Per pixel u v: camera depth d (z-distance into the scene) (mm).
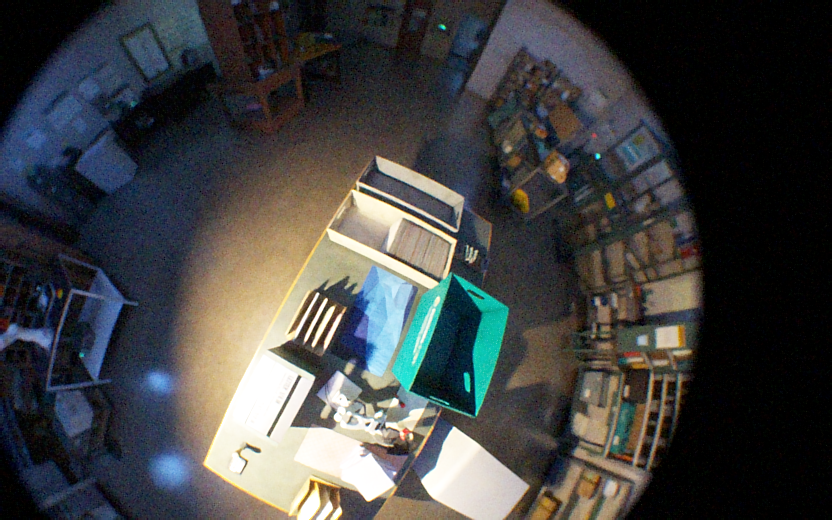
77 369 1369
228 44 1067
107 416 1218
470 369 654
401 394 789
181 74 2021
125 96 1629
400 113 2505
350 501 643
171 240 1843
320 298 883
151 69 1667
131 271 1745
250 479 662
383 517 1165
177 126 2521
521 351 1581
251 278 1739
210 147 2250
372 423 563
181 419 1377
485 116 2788
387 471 614
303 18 3155
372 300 893
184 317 1632
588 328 1506
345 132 2290
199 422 1386
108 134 1664
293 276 1749
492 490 558
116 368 1445
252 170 2085
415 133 2351
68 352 1301
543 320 1666
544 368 1519
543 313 1688
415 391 560
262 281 1734
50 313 739
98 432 1135
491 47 1776
